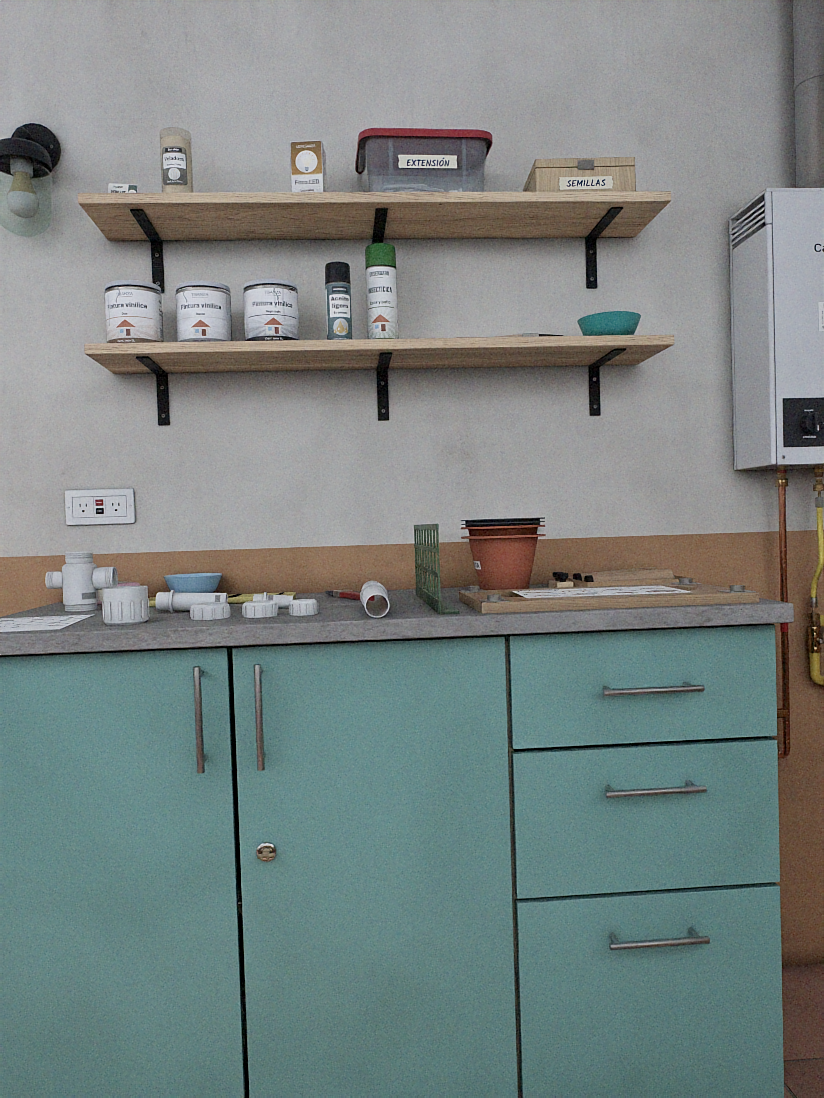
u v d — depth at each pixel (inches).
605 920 52.03
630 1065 52.40
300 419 71.69
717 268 74.04
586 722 51.61
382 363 68.56
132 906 49.85
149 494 70.92
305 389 71.65
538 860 51.61
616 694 50.13
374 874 50.88
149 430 70.78
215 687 49.87
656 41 73.10
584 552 73.83
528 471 73.27
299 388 71.61
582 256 73.12
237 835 60.63
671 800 52.14
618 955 52.15
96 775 49.50
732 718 52.29
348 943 50.88
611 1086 52.34
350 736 50.55
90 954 49.75
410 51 71.55
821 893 76.30
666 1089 52.61
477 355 67.34
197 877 50.09
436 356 67.22
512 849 52.32
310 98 71.04
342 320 65.44
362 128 71.42
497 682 51.13
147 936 49.97
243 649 49.94
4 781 49.11
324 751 50.46
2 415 69.86
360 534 72.33
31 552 70.33
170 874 49.97
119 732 49.53
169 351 62.65
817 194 67.64
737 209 74.03
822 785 76.03
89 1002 49.82
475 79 72.02
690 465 74.33
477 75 72.03
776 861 52.75
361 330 71.87
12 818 49.20
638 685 51.79
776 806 52.66
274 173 70.98
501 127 72.30
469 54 71.93
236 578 71.65
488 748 51.20
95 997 49.84
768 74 73.91
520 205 65.07
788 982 73.44
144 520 70.95
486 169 72.30
